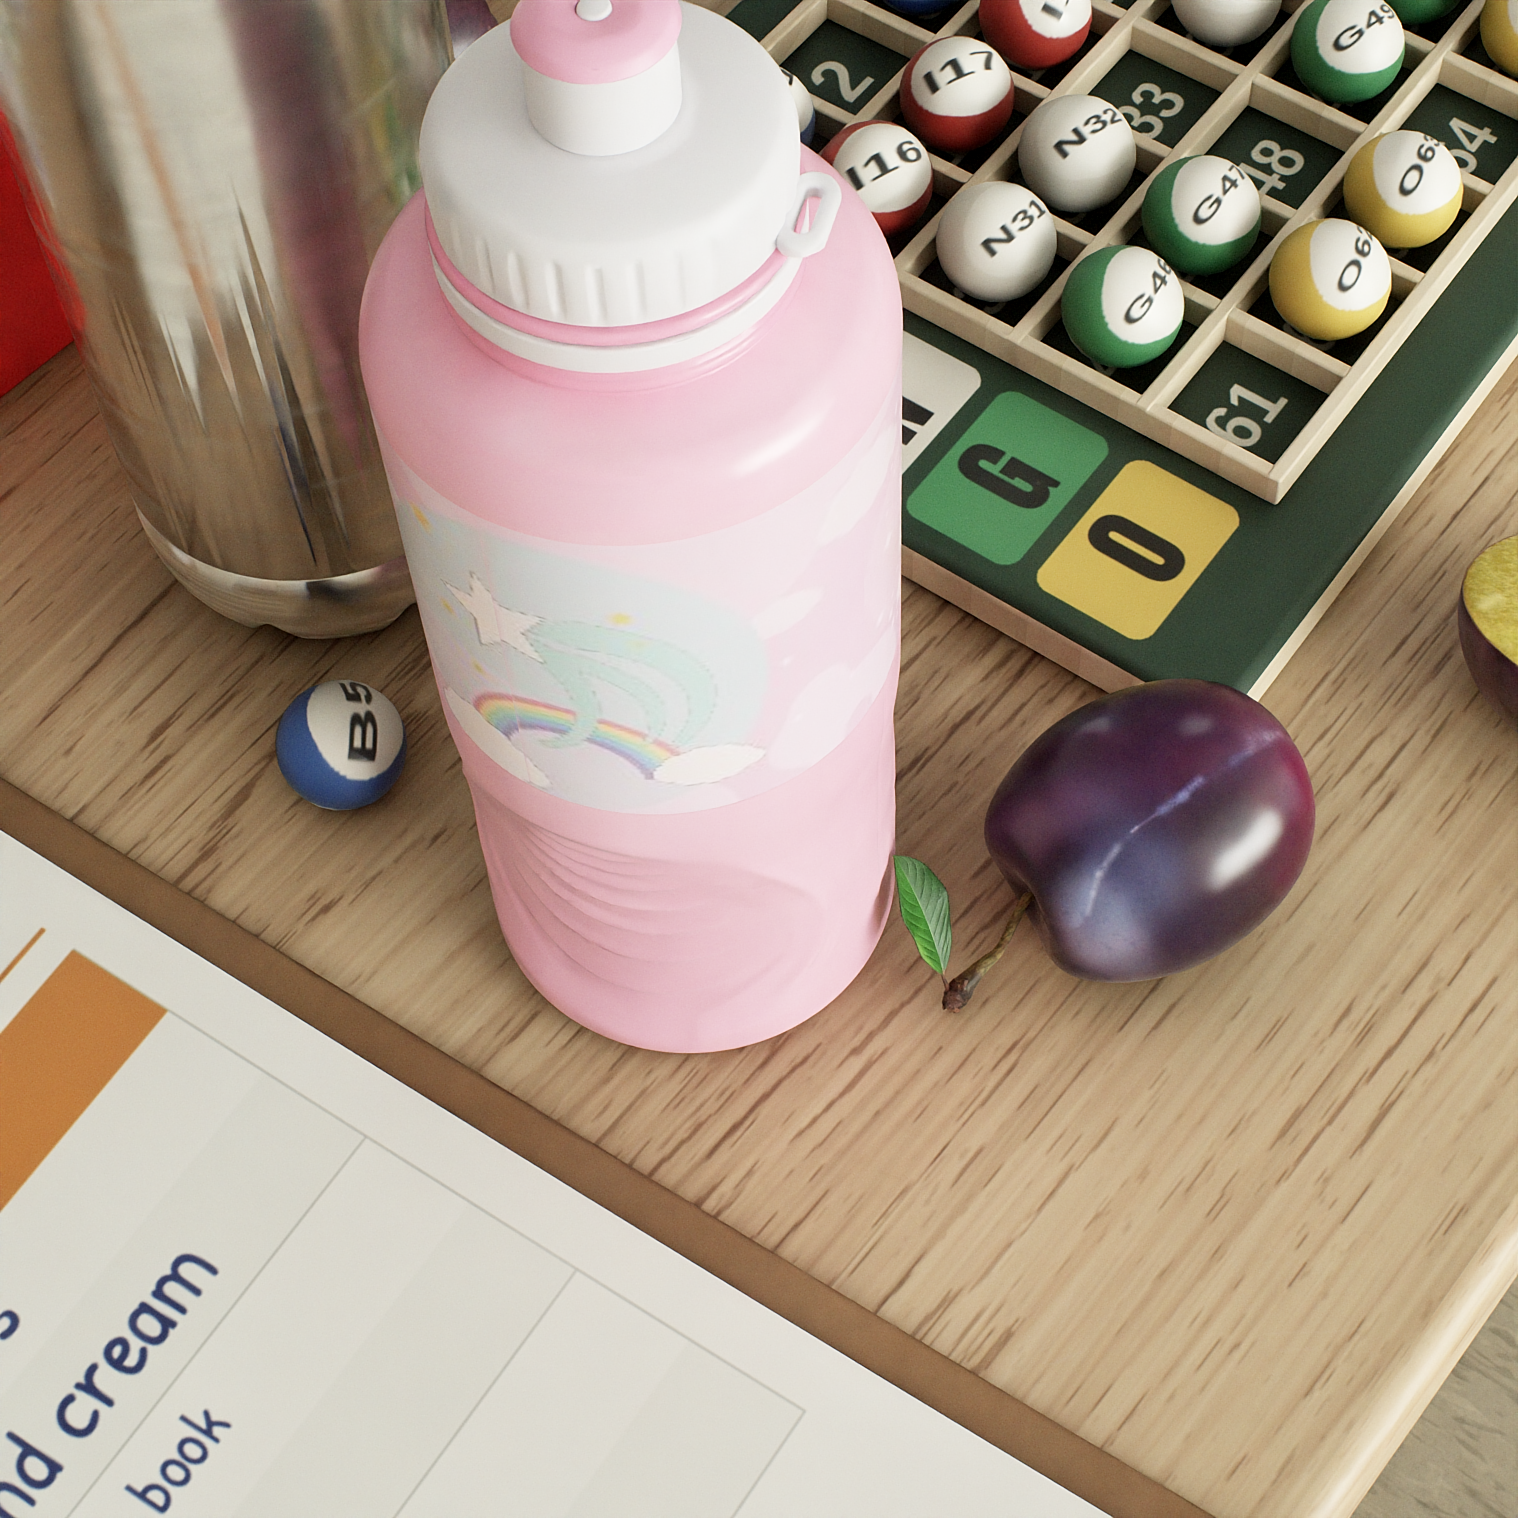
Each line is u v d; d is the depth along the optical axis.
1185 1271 0.423
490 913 0.461
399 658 0.488
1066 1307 0.421
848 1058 0.444
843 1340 0.415
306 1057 0.441
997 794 0.439
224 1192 0.430
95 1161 0.433
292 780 0.461
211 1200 0.429
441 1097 0.439
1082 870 0.425
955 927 0.456
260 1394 0.412
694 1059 0.445
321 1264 0.423
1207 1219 0.427
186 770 0.478
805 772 0.381
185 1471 0.406
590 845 0.389
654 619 0.339
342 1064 0.441
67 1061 0.443
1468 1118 0.434
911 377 0.502
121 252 0.399
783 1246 0.428
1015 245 0.494
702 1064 0.445
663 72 0.301
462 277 0.317
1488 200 0.511
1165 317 0.487
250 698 0.485
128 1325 0.418
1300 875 0.459
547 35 0.297
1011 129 0.534
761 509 0.327
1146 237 0.507
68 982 0.450
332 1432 0.408
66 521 0.508
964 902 0.458
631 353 0.314
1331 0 0.521
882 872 0.435
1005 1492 0.400
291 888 0.465
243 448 0.434
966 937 0.455
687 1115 0.440
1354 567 0.484
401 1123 0.435
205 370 0.419
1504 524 0.495
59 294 0.429
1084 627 0.472
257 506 0.447
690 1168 0.435
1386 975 0.448
